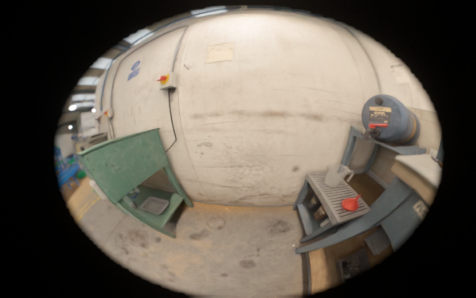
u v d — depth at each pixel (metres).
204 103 0.514
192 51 0.316
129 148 0.349
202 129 0.590
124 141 0.315
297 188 0.770
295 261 0.298
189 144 0.643
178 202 0.712
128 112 0.529
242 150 0.640
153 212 0.511
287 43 0.270
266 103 0.500
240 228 0.666
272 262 0.322
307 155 0.627
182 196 0.782
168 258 0.245
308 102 0.474
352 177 0.589
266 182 0.751
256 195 0.830
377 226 0.231
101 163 0.188
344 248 0.207
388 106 0.169
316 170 0.678
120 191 0.259
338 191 0.446
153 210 0.562
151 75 0.387
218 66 0.396
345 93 0.405
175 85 0.437
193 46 0.288
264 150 0.631
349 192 0.418
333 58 0.278
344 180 0.574
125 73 0.305
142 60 0.270
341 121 0.499
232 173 0.730
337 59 0.274
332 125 0.520
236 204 0.912
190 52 0.319
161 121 0.572
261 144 0.614
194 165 0.722
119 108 0.501
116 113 0.523
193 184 0.825
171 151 0.680
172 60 0.329
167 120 0.568
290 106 0.497
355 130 0.445
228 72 0.418
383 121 0.226
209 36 0.238
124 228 0.344
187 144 0.644
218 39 0.266
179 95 0.487
